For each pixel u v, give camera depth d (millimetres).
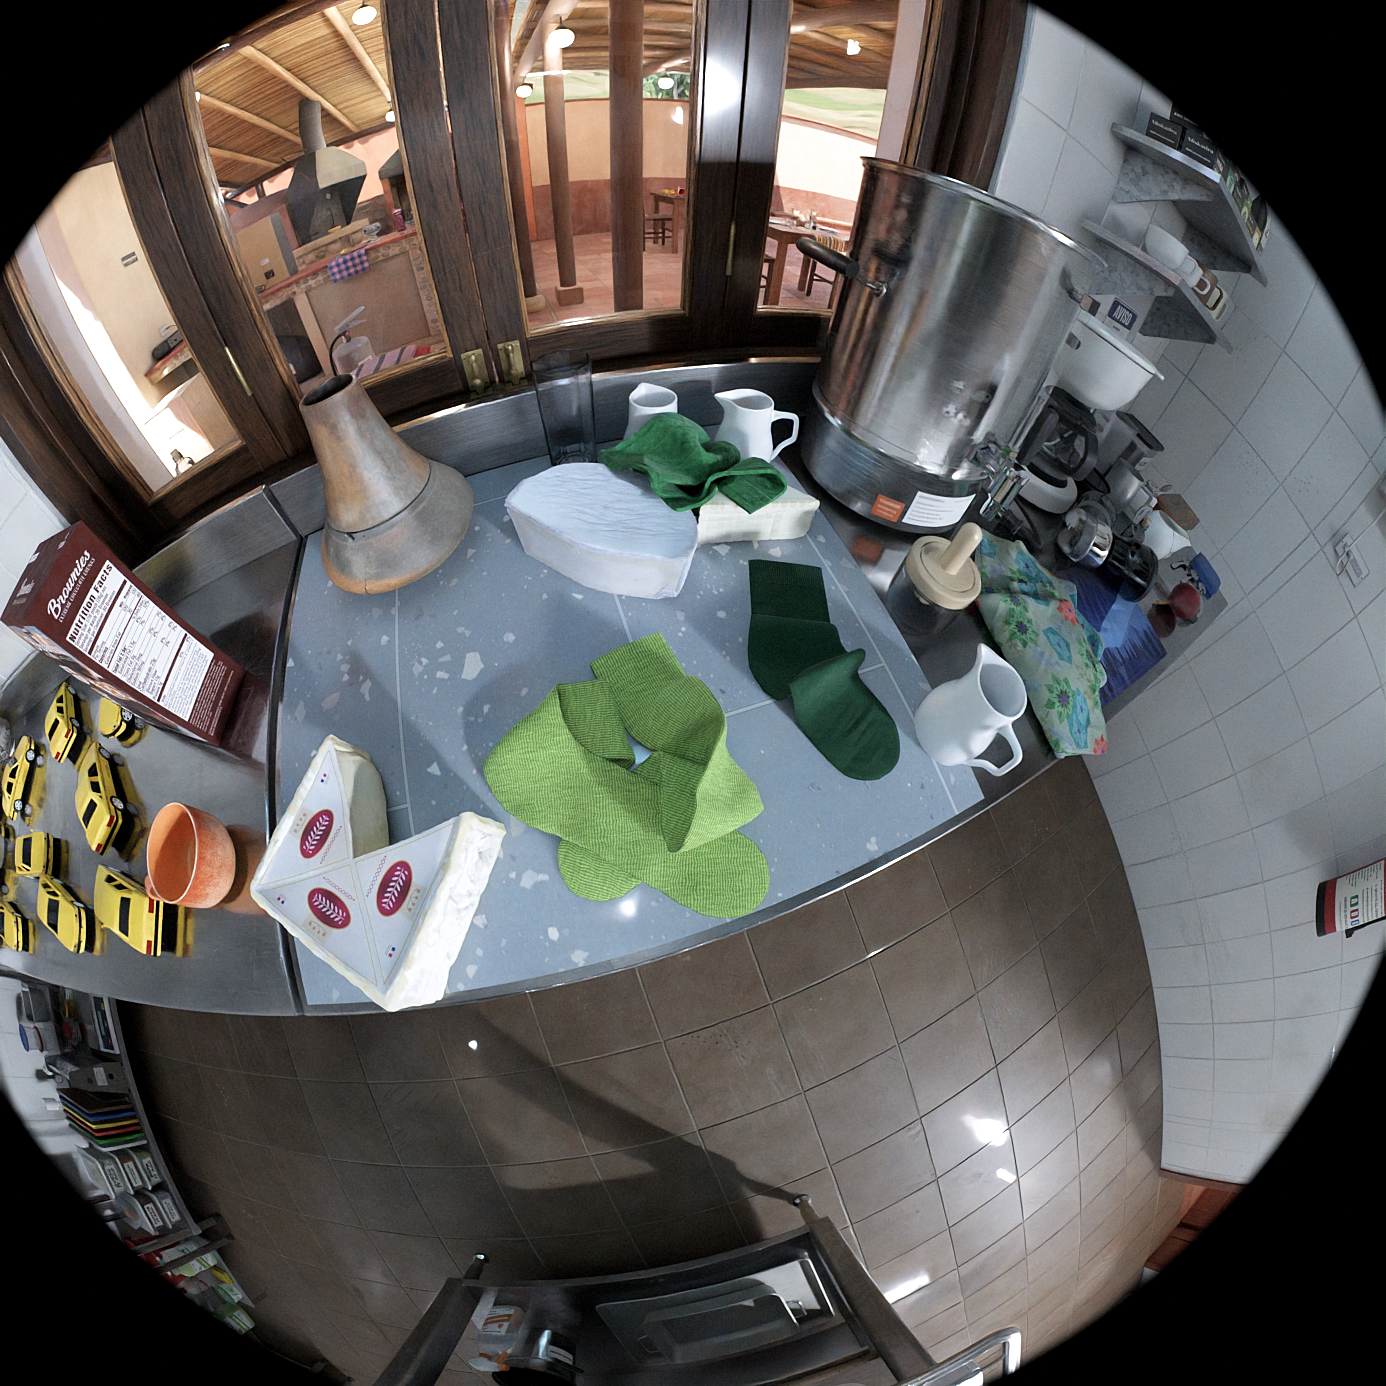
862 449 440
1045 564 509
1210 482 560
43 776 308
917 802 364
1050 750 385
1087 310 188
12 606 126
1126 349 284
